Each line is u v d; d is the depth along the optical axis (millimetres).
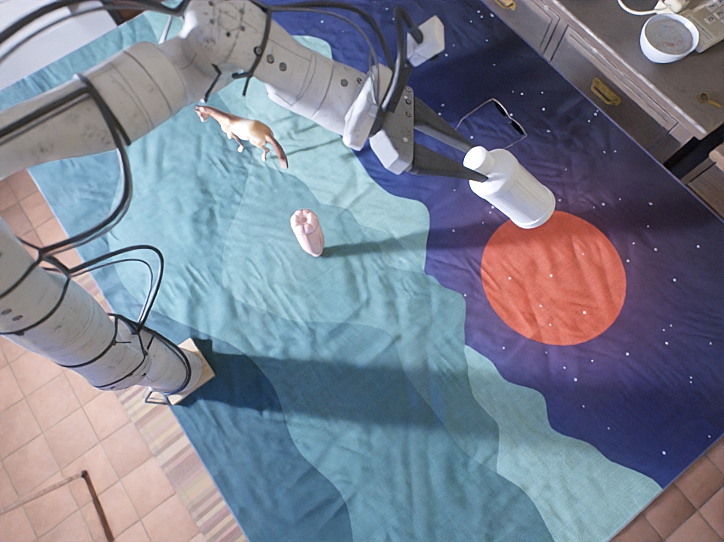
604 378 1027
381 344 1061
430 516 953
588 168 1183
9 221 2098
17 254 412
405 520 951
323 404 1024
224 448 1002
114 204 1185
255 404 1028
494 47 1304
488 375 1034
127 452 1790
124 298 1109
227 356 1061
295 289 1105
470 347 1054
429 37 468
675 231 1126
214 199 1183
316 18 1351
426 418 1010
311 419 1015
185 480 1748
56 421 1831
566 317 1070
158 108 449
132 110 432
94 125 420
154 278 1122
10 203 2125
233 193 1186
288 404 1026
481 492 964
